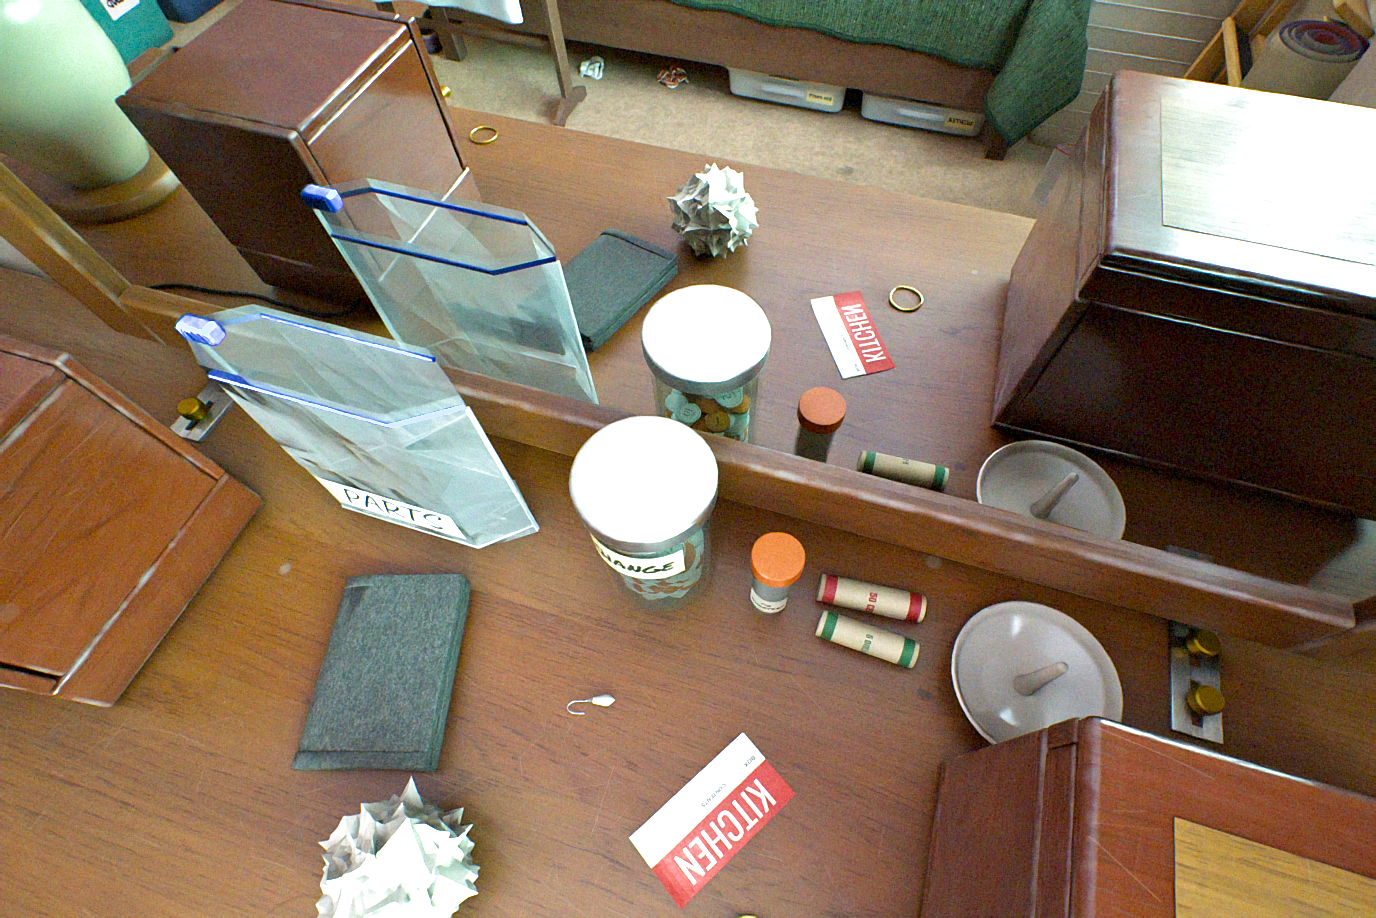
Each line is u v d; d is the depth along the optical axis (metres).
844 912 0.371
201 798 0.399
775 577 0.383
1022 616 0.441
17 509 0.341
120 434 0.380
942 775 0.393
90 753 0.412
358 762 0.391
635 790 0.401
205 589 0.465
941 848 0.359
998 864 0.283
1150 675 0.435
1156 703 0.426
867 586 0.446
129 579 0.409
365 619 0.433
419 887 0.327
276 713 0.424
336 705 0.408
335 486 0.446
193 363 0.564
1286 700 0.427
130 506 0.397
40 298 0.602
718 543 0.482
